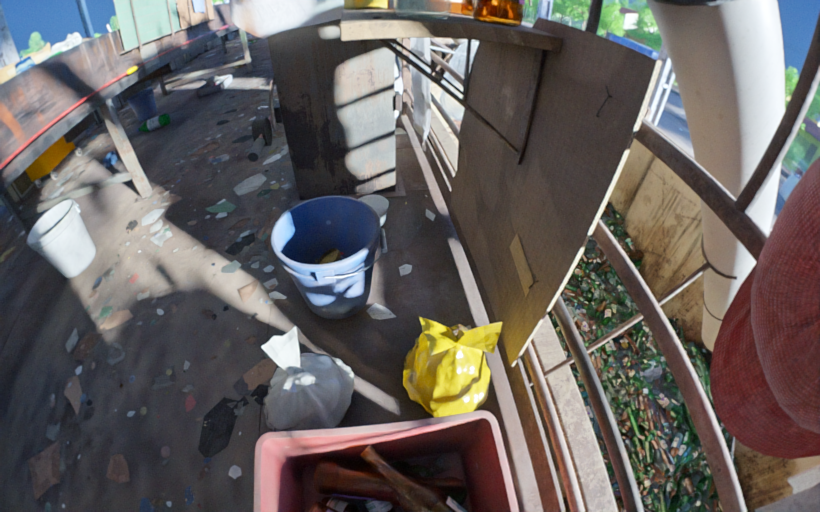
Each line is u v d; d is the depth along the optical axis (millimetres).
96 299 974
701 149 287
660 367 1929
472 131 751
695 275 517
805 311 70
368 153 1153
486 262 790
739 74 151
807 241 67
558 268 471
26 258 1183
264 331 891
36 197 1701
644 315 309
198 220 1237
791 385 76
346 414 743
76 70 737
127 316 921
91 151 2109
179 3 1320
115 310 940
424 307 936
